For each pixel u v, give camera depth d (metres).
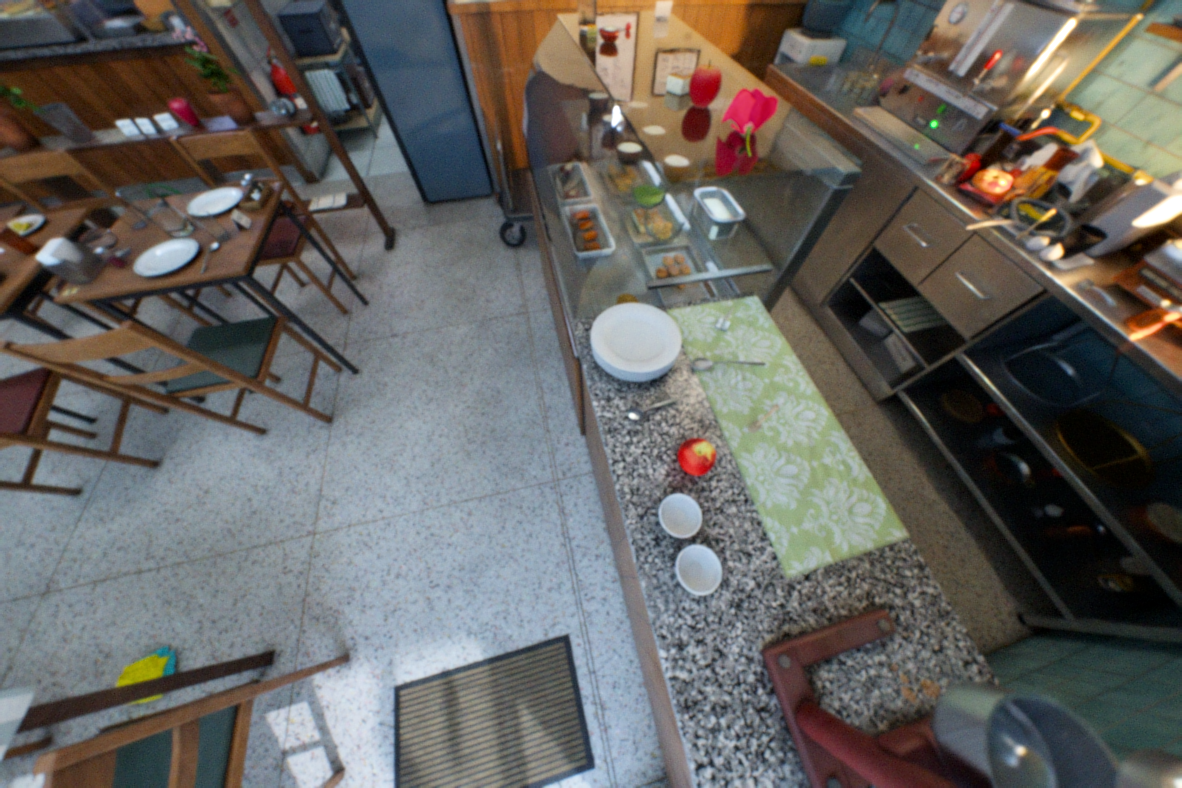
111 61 2.033
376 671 1.222
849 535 0.591
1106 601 1.195
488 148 2.345
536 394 1.828
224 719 0.806
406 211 2.652
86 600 1.302
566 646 1.272
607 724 1.164
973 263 1.239
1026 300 1.118
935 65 1.371
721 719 0.466
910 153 1.413
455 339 2.006
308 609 1.313
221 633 1.264
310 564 1.394
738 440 0.679
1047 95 1.217
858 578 0.558
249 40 2.287
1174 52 1.034
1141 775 0.204
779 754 0.448
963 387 1.664
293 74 1.600
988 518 1.538
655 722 1.041
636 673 1.238
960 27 1.267
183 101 1.600
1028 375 1.309
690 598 0.541
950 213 1.276
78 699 0.741
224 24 2.082
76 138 1.571
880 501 0.620
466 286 2.232
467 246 2.439
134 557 1.386
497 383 1.858
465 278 2.270
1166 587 0.953
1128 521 1.030
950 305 1.343
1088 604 1.189
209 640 1.251
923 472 1.646
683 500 0.602
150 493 1.521
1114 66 1.149
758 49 2.194
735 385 0.744
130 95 2.179
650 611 0.532
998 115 1.248
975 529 1.512
